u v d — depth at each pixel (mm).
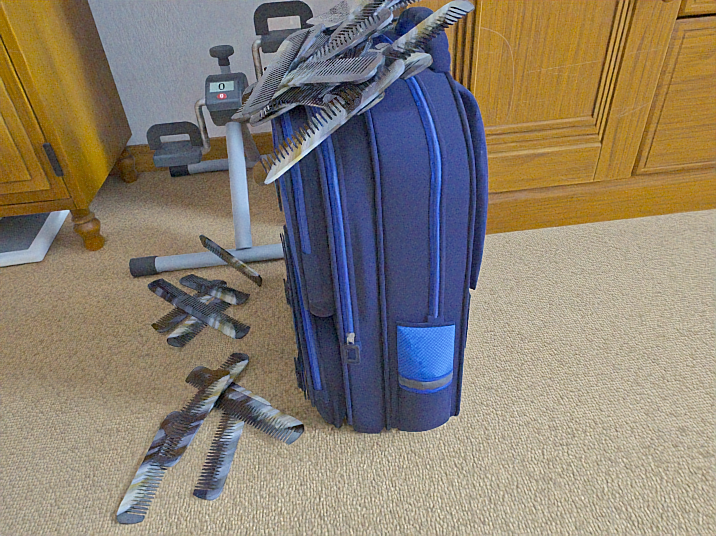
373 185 450
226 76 933
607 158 899
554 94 809
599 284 843
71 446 650
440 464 602
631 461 591
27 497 598
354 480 592
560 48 767
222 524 559
